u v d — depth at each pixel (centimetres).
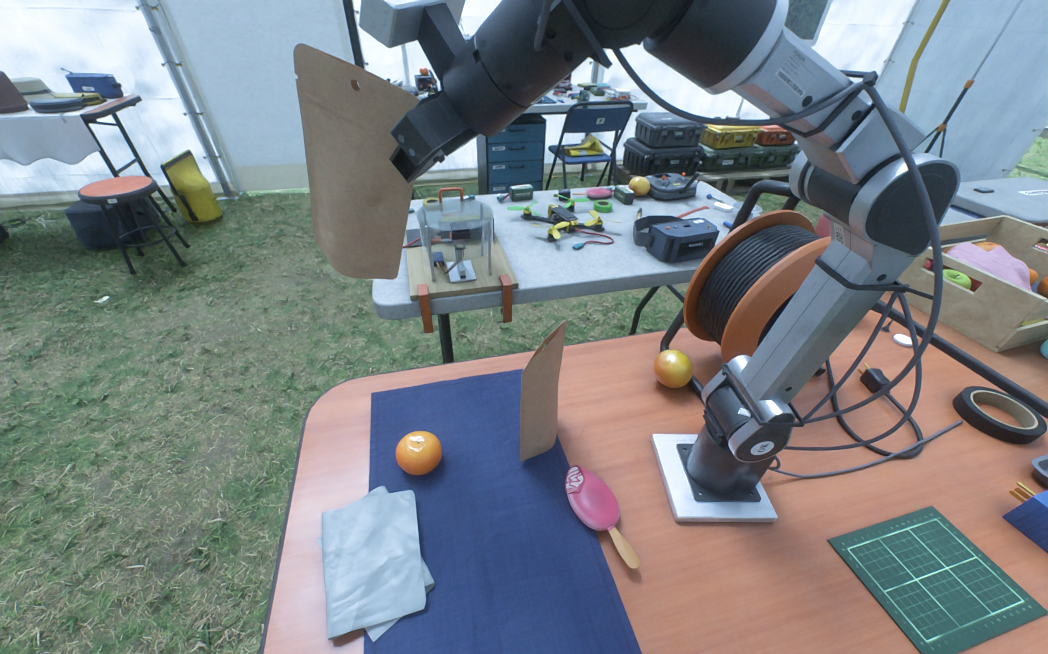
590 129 255.0
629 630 44.5
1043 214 150.0
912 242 30.7
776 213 63.3
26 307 207.2
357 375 176.3
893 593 47.8
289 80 288.7
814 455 62.5
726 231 123.3
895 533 53.2
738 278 61.6
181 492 133.6
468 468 59.3
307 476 57.9
